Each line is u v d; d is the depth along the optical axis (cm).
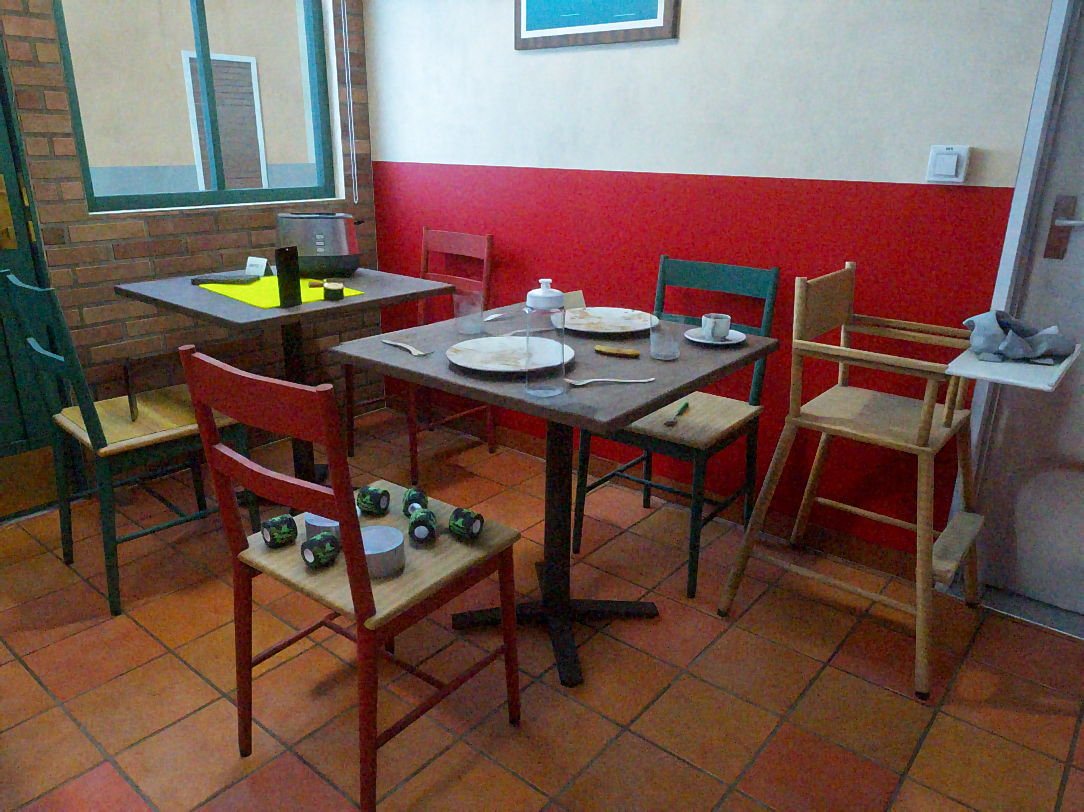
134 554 235.0
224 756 159.1
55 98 236.3
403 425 342.4
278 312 208.5
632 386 149.8
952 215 196.1
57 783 152.1
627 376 156.1
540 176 275.2
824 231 217.2
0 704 172.8
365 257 337.8
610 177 257.0
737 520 258.0
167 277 274.2
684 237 245.1
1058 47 174.7
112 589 202.6
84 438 199.2
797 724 170.1
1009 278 191.6
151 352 275.5
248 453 221.6
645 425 212.7
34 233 240.0
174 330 280.2
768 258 229.4
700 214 239.8
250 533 248.2
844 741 165.2
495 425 320.8
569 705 174.7
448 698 176.4
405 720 140.2
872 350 216.8
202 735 164.6
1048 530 209.6
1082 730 169.1
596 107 254.0
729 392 248.3
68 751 159.9
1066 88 184.2
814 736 166.5
